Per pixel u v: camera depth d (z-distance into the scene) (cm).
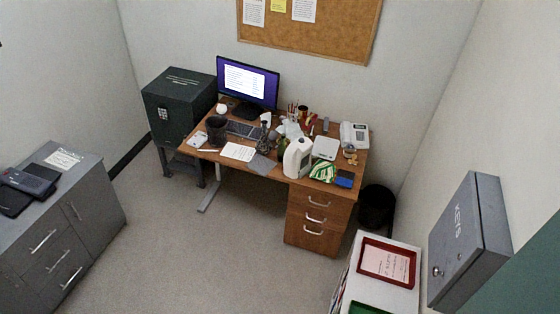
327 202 208.5
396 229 241.7
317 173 202.8
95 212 222.4
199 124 242.4
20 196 184.0
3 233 169.8
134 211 273.4
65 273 209.3
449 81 200.4
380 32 198.1
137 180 298.4
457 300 99.0
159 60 270.1
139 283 228.9
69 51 220.8
